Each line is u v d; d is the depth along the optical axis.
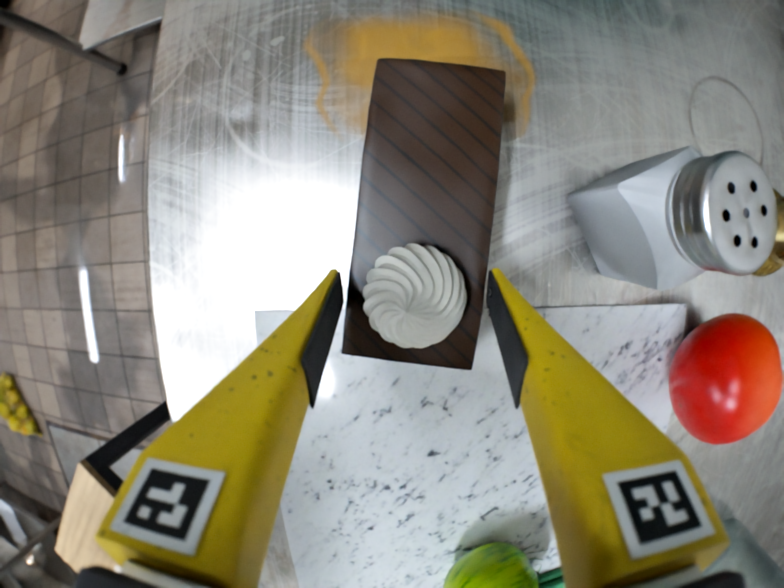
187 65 0.185
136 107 0.975
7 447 1.243
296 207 0.193
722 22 0.158
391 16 0.176
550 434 0.077
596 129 0.178
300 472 0.212
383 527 0.214
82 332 1.093
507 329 0.116
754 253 0.090
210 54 0.184
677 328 0.187
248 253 0.198
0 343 1.147
